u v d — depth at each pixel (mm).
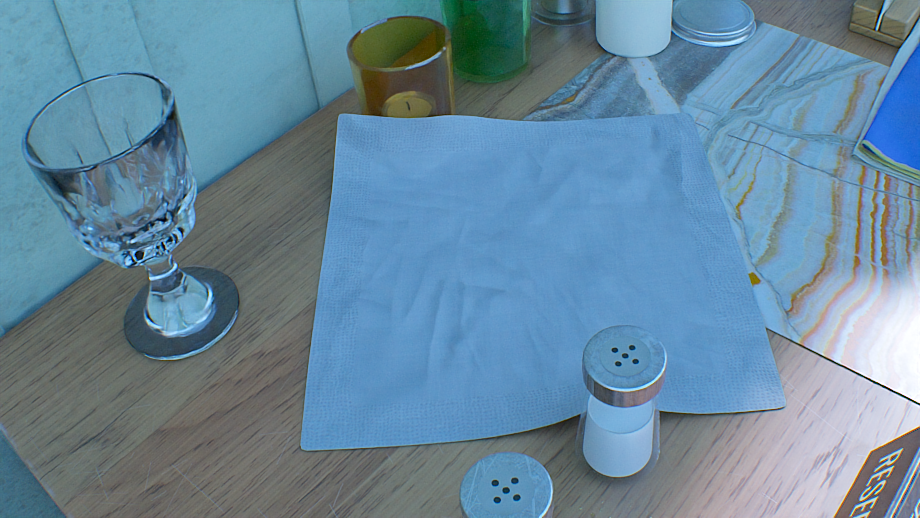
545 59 674
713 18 681
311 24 612
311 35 616
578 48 683
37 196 491
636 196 542
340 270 516
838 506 369
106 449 426
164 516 394
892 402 408
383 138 574
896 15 644
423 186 568
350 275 512
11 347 485
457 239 528
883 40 659
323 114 642
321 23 619
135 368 468
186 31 535
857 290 467
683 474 393
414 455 415
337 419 434
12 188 474
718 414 417
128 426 437
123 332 490
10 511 550
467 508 309
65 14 457
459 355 460
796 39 670
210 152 590
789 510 371
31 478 558
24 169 477
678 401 421
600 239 516
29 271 504
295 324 487
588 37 694
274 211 563
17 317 507
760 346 445
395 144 576
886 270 476
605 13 651
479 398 438
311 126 632
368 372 456
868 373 423
